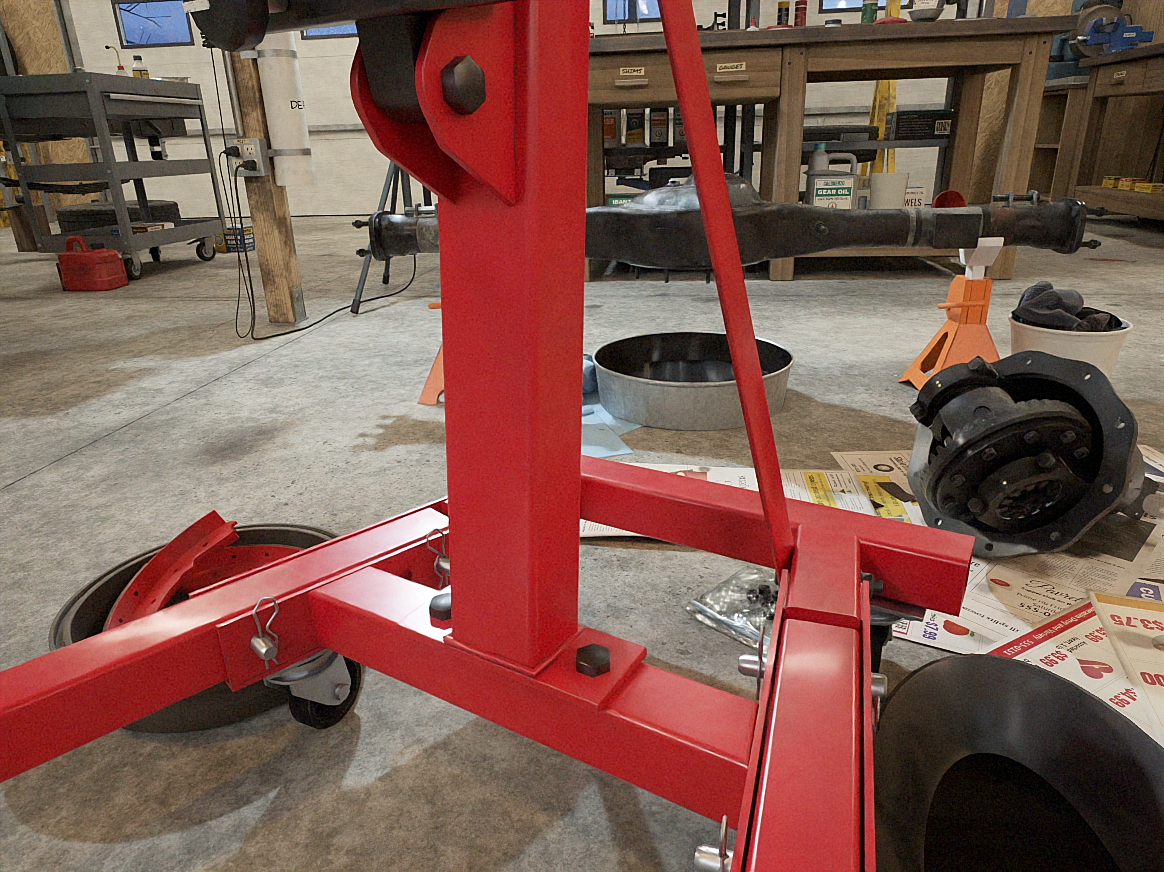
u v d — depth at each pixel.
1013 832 0.617
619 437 1.474
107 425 1.626
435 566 0.749
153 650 0.595
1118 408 0.932
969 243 1.467
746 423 0.621
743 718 0.504
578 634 0.579
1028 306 1.507
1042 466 0.891
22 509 1.249
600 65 2.813
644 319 2.433
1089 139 4.485
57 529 1.178
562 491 0.529
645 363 1.831
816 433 1.464
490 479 0.514
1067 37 4.950
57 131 3.782
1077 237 1.444
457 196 0.474
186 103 3.694
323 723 0.741
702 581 0.987
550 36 0.435
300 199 6.483
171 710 0.732
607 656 0.539
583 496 0.884
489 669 0.556
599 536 1.108
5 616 0.958
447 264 0.491
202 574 0.963
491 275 0.475
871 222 1.510
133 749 0.737
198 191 6.575
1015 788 0.658
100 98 3.191
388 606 0.639
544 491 0.509
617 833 0.632
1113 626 0.868
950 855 0.600
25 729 0.545
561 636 0.562
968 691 0.708
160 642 0.601
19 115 3.272
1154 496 1.169
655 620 0.910
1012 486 0.898
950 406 0.988
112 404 1.762
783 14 3.555
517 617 0.531
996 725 0.700
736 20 3.338
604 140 3.803
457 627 0.565
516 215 0.455
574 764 0.704
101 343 2.338
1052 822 0.625
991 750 0.696
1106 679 0.786
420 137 0.442
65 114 3.244
